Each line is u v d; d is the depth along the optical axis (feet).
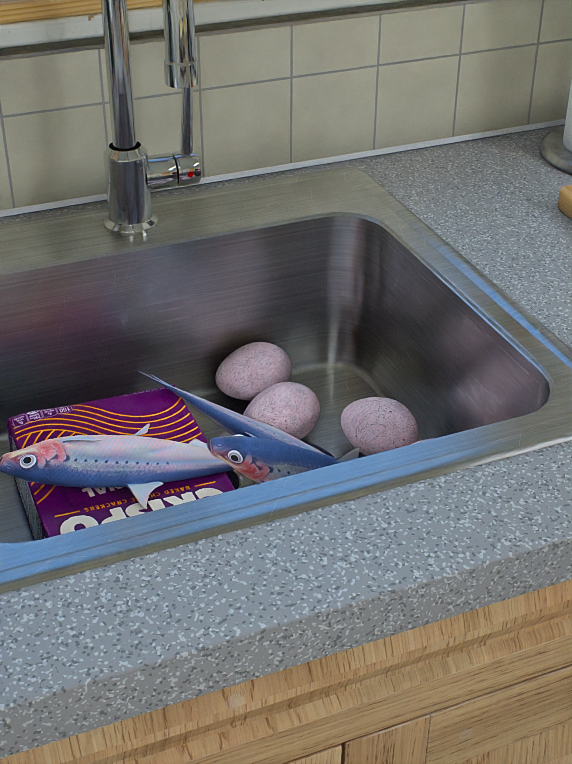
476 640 2.763
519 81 4.271
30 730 2.124
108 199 3.609
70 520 3.009
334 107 4.027
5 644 2.198
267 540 2.446
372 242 3.769
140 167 3.532
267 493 2.565
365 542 2.442
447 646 2.714
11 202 3.748
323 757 2.747
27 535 3.291
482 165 4.113
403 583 2.339
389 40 3.973
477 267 3.471
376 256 3.772
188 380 3.855
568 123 4.100
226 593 2.314
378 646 2.636
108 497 3.107
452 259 3.491
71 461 3.057
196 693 2.249
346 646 2.353
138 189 3.563
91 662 2.161
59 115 3.658
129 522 2.482
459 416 3.433
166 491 3.134
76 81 3.622
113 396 3.771
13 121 3.610
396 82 4.070
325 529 2.476
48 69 3.568
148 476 3.110
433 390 3.559
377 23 3.921
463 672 2.788
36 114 3.627
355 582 2.341
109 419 3.368
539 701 2.987
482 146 4.260
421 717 2.824
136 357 3.737
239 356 3.759
